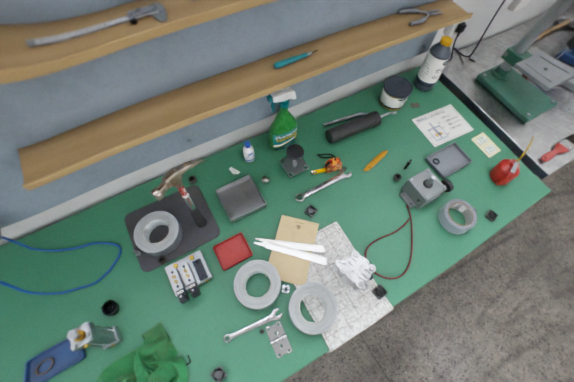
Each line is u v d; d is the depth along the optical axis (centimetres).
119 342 80.5
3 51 47.8
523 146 119.4
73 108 66.9
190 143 97.0
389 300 89.6
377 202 104.8
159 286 88.8
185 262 90.1
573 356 158.6
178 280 84.6
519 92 130.0
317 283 85.9
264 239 96.4
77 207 99.4
